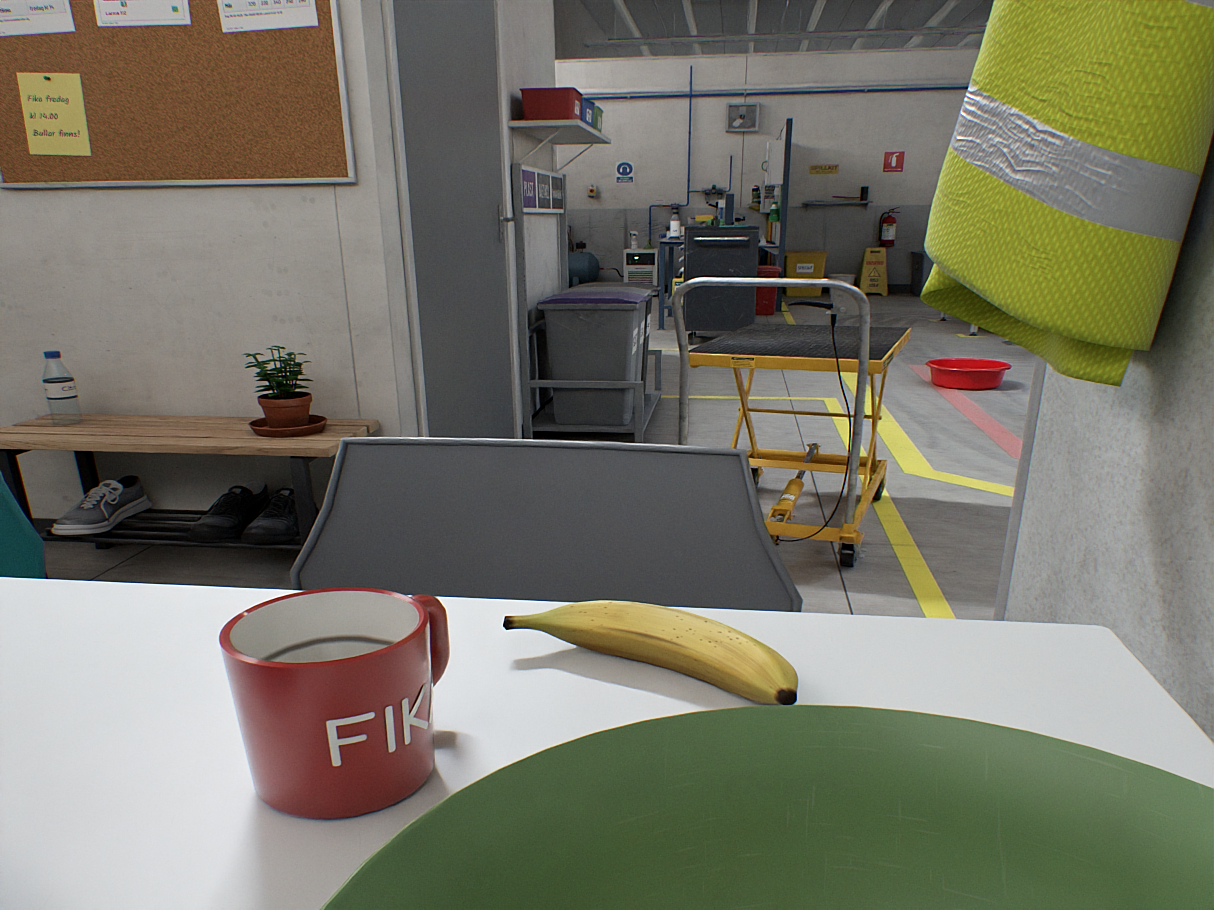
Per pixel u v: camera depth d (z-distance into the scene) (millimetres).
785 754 306
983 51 657
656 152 10499
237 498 2300
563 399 3712
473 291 2967
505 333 3406
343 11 2019
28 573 929
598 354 3616
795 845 300
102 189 2234
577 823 283
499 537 825
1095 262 628
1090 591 819
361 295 2245
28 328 2393
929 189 10269
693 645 493
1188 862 260
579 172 10685
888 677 508
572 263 10579
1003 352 6012
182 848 374
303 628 432
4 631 576
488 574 834
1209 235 638
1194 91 568
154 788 415
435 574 838
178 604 615
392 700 380
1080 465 854
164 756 439
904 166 10217
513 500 818
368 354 2298
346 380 2330
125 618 594
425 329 2519
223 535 2201
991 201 665
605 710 477
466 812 263
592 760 291
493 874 262
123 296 2327
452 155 2694
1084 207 616
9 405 2483
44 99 2158
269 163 2145
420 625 392
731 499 764
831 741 306
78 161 2202
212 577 2334
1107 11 575
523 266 3463
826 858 299
